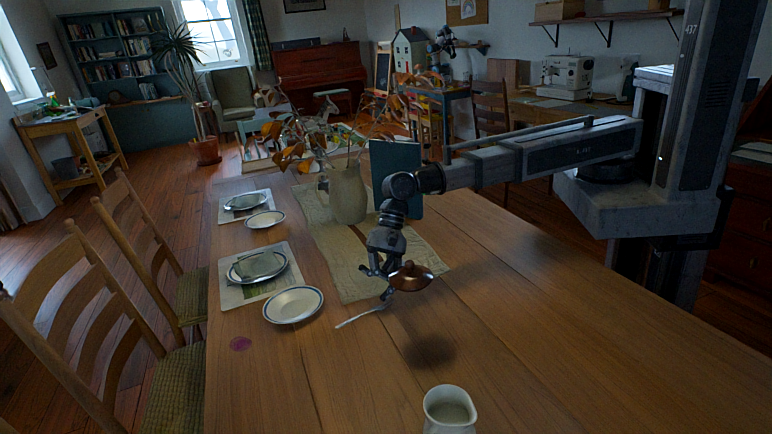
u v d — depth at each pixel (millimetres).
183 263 2822
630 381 685
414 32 5113
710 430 594
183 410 1116
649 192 1019
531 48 3538
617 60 2800
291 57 6536
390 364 776
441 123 4585
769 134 1732
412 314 903
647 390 665
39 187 4094
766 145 1612
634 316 824
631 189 1048
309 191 1686
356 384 741
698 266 1082
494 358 762
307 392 736
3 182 3663
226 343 881
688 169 924
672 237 1028
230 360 832
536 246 1108
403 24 5772
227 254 1257
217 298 1042
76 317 1014
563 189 1216
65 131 4082
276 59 6464
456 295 950
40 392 1844
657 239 1050
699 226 975
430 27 5081
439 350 795
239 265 1135
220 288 1075
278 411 705
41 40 5068
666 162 951
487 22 3994
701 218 966
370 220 1370
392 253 904
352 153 2153
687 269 1088
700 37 811
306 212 1488
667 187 957
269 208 1554
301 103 6856
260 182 1871
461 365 755
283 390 746
